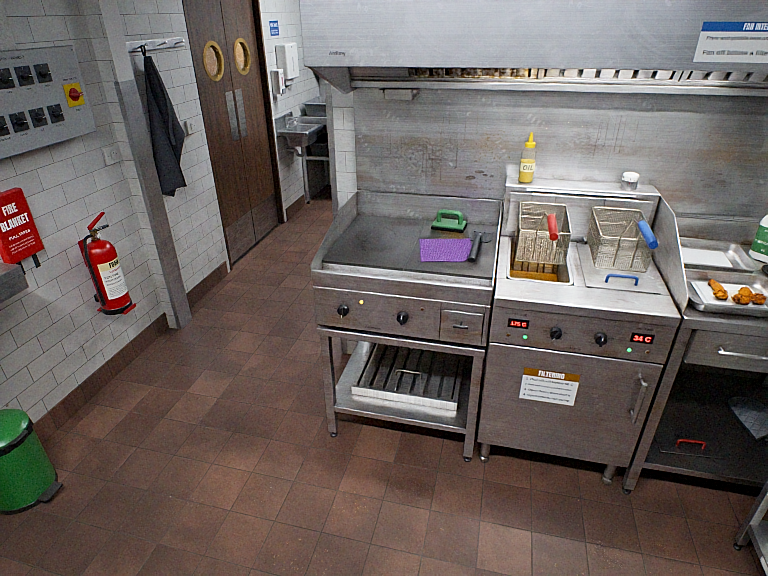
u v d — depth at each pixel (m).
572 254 1.990
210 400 2.583
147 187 2.721
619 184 2.042
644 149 1.977
